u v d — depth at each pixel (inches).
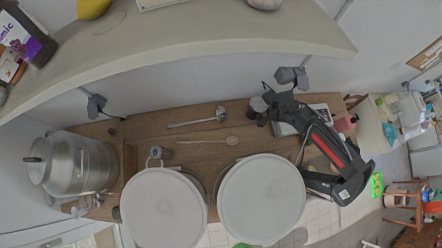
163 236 11.90
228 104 28.23
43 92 4.42
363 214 47.65
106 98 20.03
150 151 19.22
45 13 4.58
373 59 16.13
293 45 5.29
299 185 13.60
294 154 25.17
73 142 11.31
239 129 26.67
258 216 12.73
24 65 5.11
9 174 9.10
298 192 13.40
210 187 23.41
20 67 4.70
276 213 12.77
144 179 13.78
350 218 47.98
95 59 4.75
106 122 26.89
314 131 12.31
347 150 8.89
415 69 16.05
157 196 13.27
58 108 17.89
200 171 24.25
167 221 12.47
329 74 22.07
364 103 34.88
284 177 13.97
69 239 18.52
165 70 17.29
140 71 16.31
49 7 4.42
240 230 12.28
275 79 23.12
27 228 9.12
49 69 4.88
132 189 13.38
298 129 14.76
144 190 13.41
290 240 47.37
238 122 27.08
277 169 14.25
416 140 49.71
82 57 4.88
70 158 10.21
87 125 26.63
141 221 12.30
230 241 48.30
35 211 12.73
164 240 11.75
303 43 5.14
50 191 8.38
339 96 29.66
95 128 26.42
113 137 25.87
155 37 4.98
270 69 20.13
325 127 11.56
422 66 13.20
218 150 25.44
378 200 49.03
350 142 25.43
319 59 17.74
